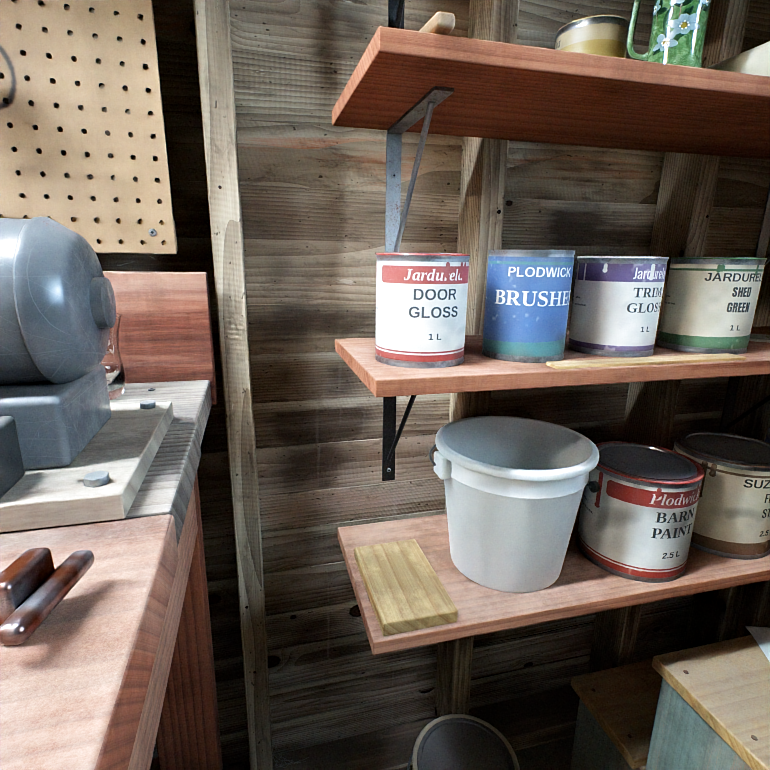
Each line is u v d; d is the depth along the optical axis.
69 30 0.571
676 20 0.562
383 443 0.829
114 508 0.328
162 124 0.615
